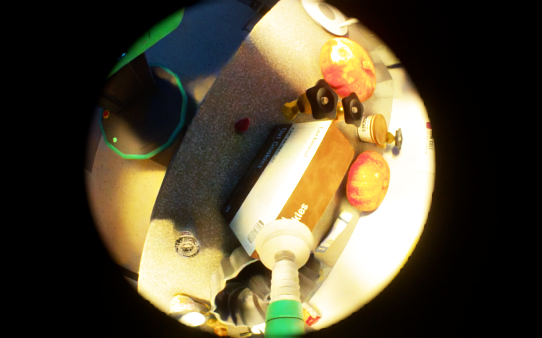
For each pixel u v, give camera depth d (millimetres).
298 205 207
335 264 542
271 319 53
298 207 207
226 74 290
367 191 389
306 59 357
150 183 1038
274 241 109
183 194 291
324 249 476
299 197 206
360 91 332
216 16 1007
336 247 511
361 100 355
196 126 285
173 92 807
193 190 298
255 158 330
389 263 371
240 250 306
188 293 316
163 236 282
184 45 972
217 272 296
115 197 926
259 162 308
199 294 328
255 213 232
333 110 279
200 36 1003
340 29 376
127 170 954
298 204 207
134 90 589
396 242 388
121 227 957
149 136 791
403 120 516
